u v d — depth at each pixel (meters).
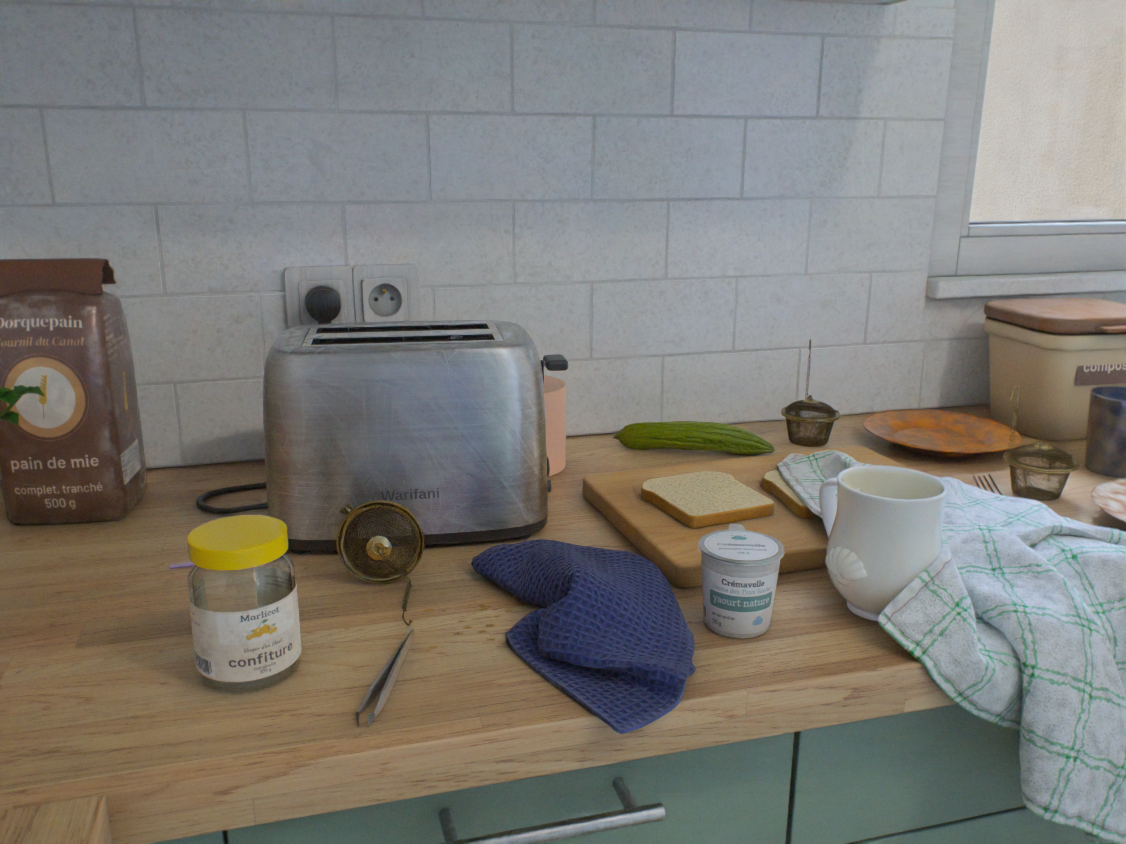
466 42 1.084
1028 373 1.238
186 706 0.644
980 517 0.911
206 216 1.058
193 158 1.039
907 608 0.720
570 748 0.637
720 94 1.180
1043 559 0.767
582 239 1.181
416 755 0.607
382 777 0.604
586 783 0.696
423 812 0.665
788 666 0.698
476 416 0.869
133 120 1.014
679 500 0.928
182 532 0.934
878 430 1.226
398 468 0.868
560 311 1.198
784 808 0.754
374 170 1.093
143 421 1.097
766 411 1.317
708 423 1.174
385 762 0.602
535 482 0.908
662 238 1.209
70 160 1.008
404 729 0.620
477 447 0.876
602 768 0.696
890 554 0.730
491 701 0.652
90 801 0.550
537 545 0.818
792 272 1.271
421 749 0.607
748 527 0.896
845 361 1.330
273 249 1.086
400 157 1.097
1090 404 1.227
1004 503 0.948
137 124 1.016
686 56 1.156
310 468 0.857
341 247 1.106
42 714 0.634
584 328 1.213
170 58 1.008
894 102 1.246
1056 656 0.706
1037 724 0.703
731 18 1.159
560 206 1.163
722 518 0.900
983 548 0.788
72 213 1.021
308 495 0.864
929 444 1.202
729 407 1.300
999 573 0.768
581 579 0.712
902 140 1.264
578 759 0.641
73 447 0.925
